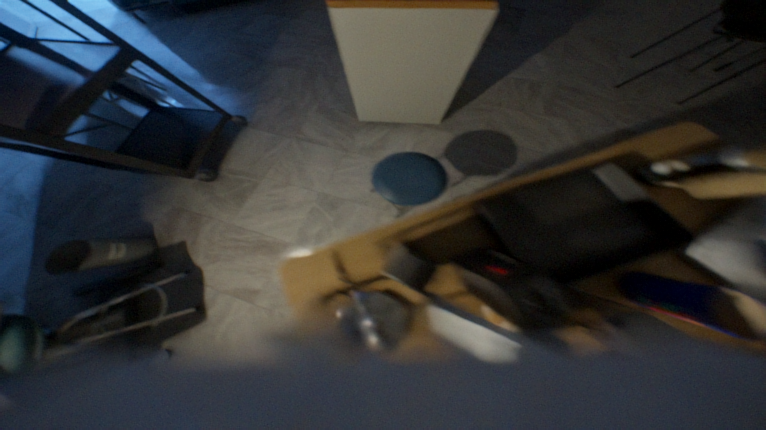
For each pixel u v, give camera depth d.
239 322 0.954
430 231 0.383
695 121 1.314
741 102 1.362
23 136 0.588
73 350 0.707
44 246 1.125
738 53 1.542
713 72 1.475
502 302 0.217
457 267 0.329
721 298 0.274
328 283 0.353
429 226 0.387
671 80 1.457
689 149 0.434
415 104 1.160
